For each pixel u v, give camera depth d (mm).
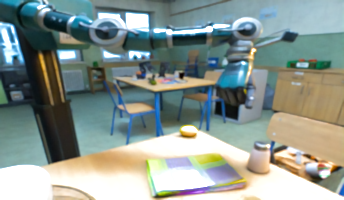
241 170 599
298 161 1050
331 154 757
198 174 570
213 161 625
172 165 614
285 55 3204
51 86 868
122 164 642
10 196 204
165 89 1944
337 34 2619
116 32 491
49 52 838
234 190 515
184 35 494
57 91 896
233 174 552
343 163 726
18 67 4103
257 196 492
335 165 1055
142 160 664
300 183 537
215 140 801
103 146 2136
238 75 459
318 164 983
